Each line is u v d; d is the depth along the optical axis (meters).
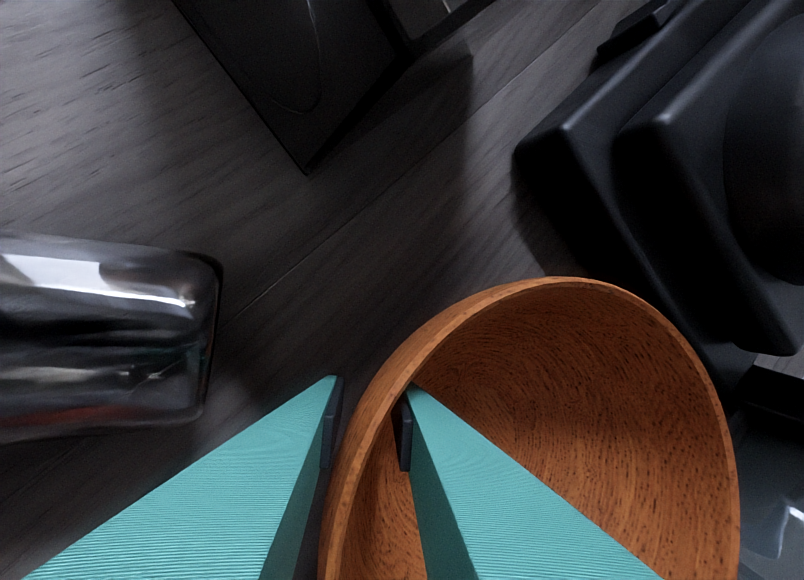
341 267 0.132
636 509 0.140
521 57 0.160
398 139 0.140
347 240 0.133
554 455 0.151
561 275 0.171
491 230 0.156
